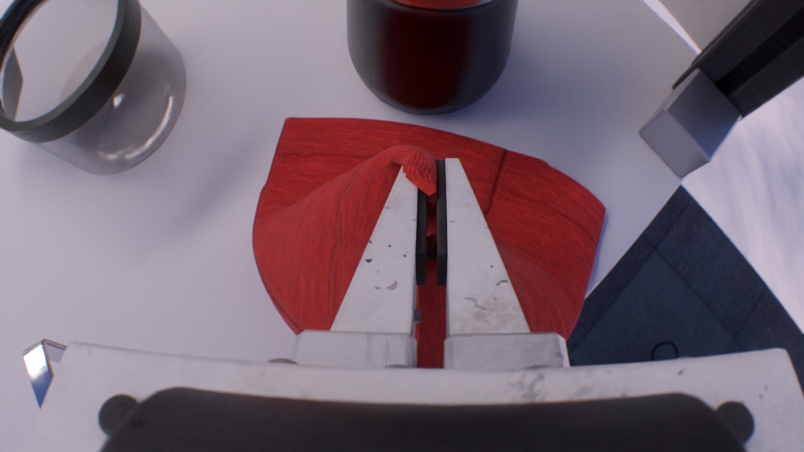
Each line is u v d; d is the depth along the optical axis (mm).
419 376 59
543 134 273
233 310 259
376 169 134
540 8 286
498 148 265
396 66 228
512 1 200
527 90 277
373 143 269
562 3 287
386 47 217
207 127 276
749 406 52
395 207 114
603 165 270
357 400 57
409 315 90
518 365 78
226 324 258
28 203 271
